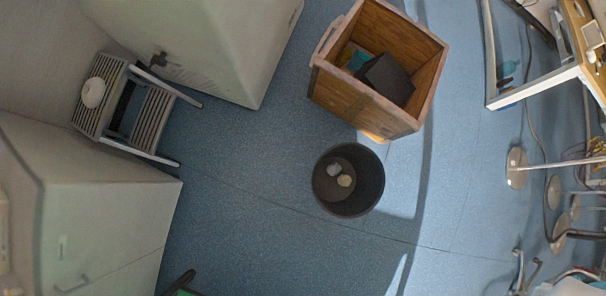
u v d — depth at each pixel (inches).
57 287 10.81
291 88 44.85
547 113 45.03
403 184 42.02
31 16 14.73
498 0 51.64
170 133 43.38
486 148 43.16
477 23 49.01
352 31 42.75
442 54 30.46
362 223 40.89
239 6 18.03
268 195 41.71
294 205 41.45
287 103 44.38
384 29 36.78
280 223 40.91
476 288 37.44
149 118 35.48
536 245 38.32
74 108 29.38
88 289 15.79
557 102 45.86
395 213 41.14
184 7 14.39
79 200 14.74
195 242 40.06
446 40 47.45
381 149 43.09
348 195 41.61
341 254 39.94
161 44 23.36
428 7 49.03
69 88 26.94
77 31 24.31
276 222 40.93
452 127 43.89
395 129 32.93
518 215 40.23
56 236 11.78
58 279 11.41
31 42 16.46
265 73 36.31
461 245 39.64
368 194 34.36
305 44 46.41
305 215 41.16
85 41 26.89
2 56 12.33
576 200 38.83
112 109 40.08
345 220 41.01
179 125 43.64
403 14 31.46
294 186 41.99
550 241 36.96
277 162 42.65
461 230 40.22
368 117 35.32
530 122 43.46
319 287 38.82
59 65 23.25
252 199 41.57
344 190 41.78
